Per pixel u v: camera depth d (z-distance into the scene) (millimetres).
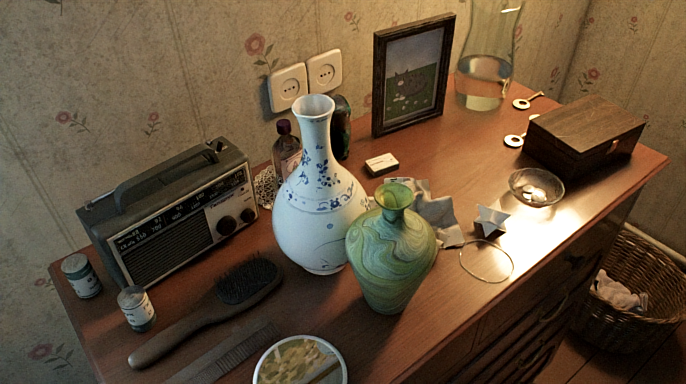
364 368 631
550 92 1709
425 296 709
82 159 785
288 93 968
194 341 662
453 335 669
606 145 857
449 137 977
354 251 597
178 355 648
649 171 897
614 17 1504
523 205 838
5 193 738
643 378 1523
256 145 998
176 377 622
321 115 564
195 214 709
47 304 888
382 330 670
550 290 949
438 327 672
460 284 723
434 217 784
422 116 1008
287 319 684
